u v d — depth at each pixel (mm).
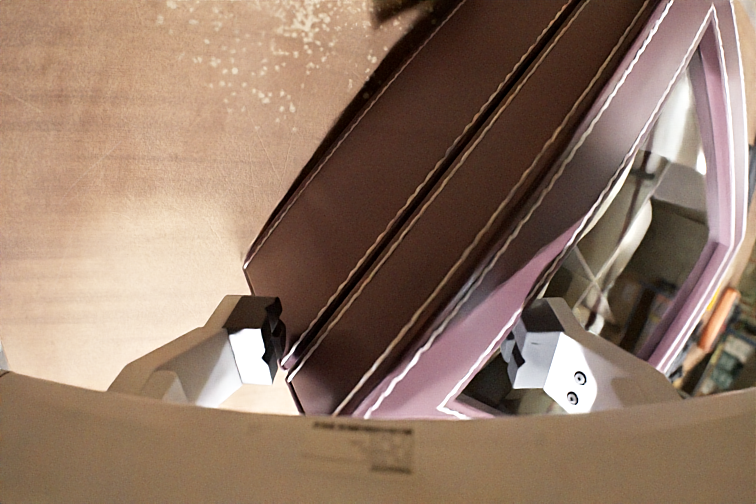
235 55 129
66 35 98
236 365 90
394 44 154
